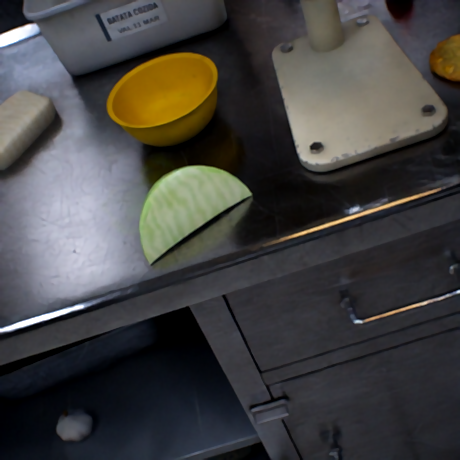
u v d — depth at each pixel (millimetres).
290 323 899
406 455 1165
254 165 861
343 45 941
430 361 1000
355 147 809
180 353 1201
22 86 1132
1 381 1167
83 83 1088
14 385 1184
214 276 785
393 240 827
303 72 926
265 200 817
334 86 890
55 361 1170
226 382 1139
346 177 805
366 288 876
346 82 889
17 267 858
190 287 791
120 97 947
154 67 964
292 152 857
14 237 896
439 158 785
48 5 1131
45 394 1223
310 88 901
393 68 881
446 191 757
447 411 1094
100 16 1028
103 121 1008
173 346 1215
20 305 815
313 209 787
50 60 1162
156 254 800
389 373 1004
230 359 928
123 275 801
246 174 854
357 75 892
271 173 843
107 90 1057
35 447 1159
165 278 783
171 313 1263
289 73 933
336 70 910
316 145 821
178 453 1081
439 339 968
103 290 794
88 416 1138
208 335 889
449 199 762
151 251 798
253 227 794
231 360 930
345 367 978
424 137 804
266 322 890
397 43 914
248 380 964
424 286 890
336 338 933
